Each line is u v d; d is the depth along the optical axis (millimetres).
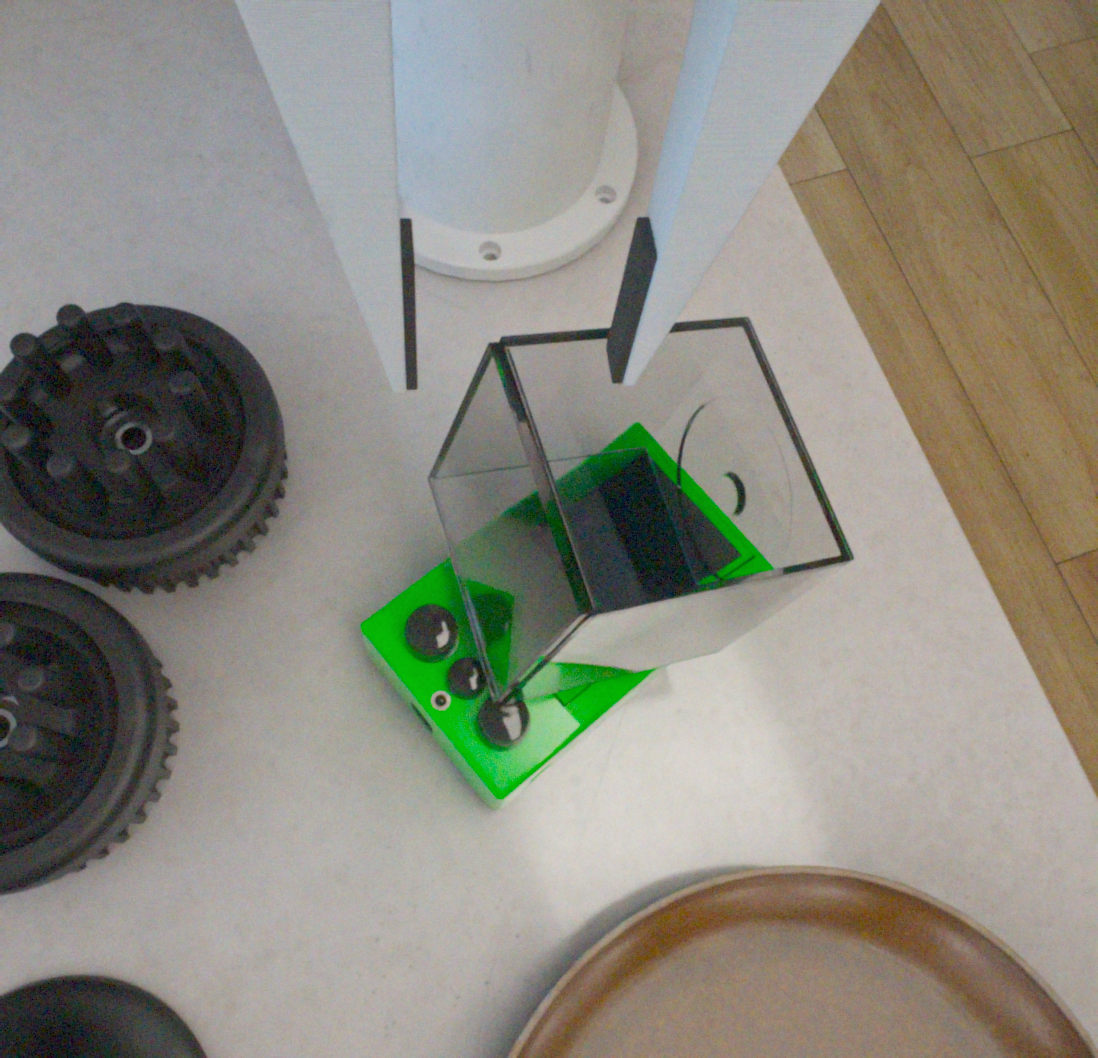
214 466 330
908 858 349
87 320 307
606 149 416
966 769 360
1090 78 1682
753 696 361
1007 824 356
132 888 322
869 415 401
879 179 1576
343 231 136
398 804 338
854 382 405
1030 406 1476
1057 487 1439
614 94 425
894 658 371
